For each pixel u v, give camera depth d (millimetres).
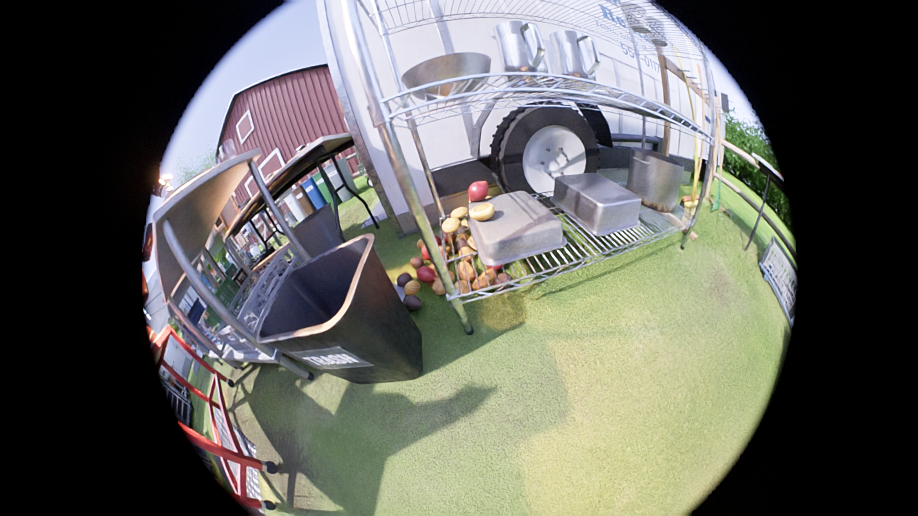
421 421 410
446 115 726
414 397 466
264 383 506
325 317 518
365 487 240
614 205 437
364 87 146
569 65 236
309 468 240
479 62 220
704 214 673
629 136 760
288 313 370
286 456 243
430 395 466
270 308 310
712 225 573
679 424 165
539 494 205
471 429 378
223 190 262
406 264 938
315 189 2472
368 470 288
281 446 271
